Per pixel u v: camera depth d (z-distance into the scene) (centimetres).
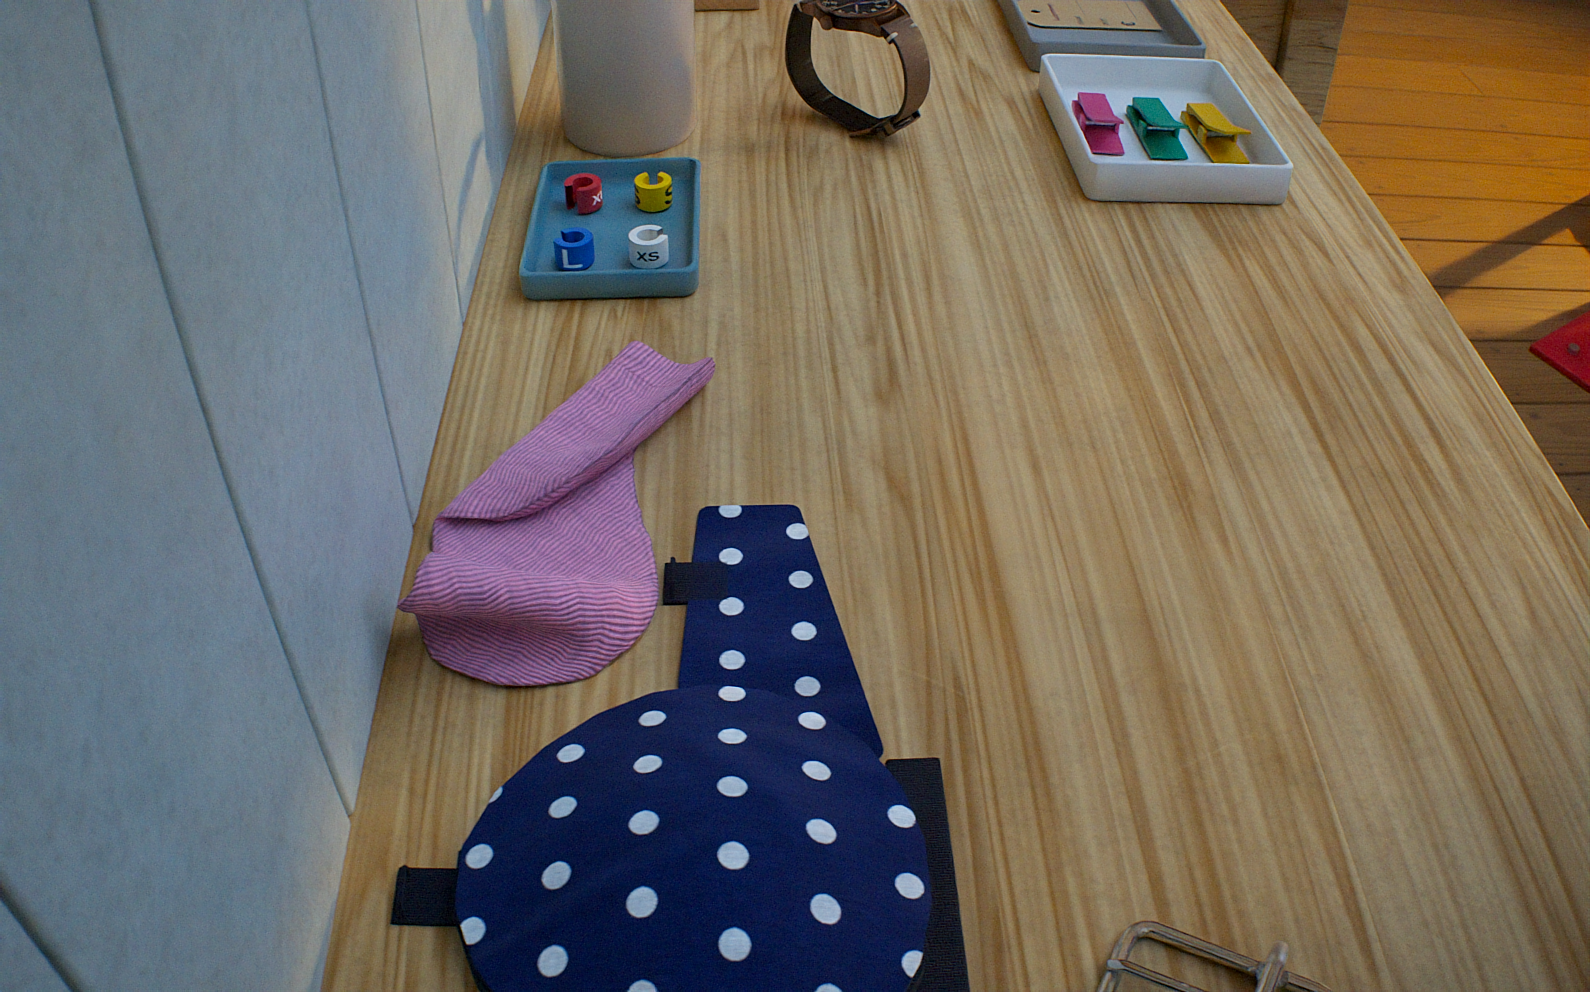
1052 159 66.5
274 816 30.6
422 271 48.0
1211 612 43.3
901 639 42.6
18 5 18.8
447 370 52.2
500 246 60.3
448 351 52.4
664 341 54.7
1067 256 59.6
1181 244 60.5
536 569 44.5
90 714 21.5
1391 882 35.1
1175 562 45.1
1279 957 31.1
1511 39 278.2
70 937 19.9
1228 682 41.0
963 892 35.6
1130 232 61.2
